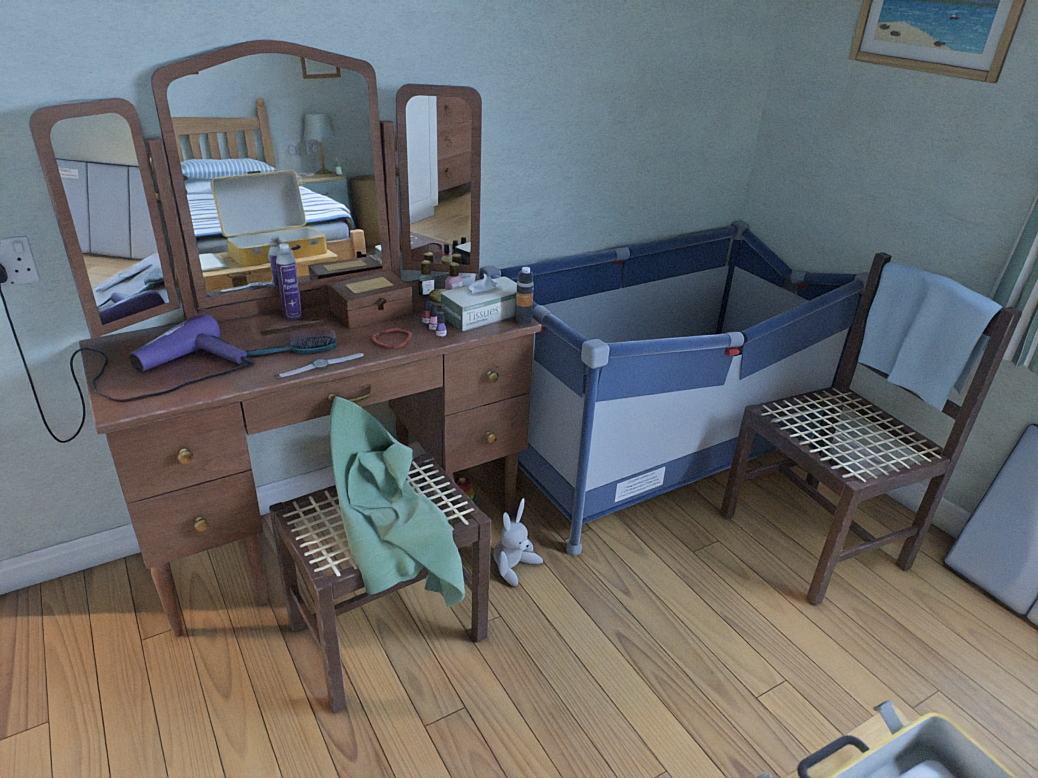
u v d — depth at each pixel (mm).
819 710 1941
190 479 1811
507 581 2269
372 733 1835
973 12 2116
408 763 1772
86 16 1652
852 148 2547
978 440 2406
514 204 2457
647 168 2674
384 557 1722
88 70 1699
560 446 2328
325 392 1891
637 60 2438
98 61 1701
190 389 1762
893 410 2649
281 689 1932
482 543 1895
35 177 1744
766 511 2626
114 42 1700
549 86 2319
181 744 1791
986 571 2309
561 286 2656
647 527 2529
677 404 2333
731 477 2502
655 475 2447
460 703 1917
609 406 2170
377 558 1715
